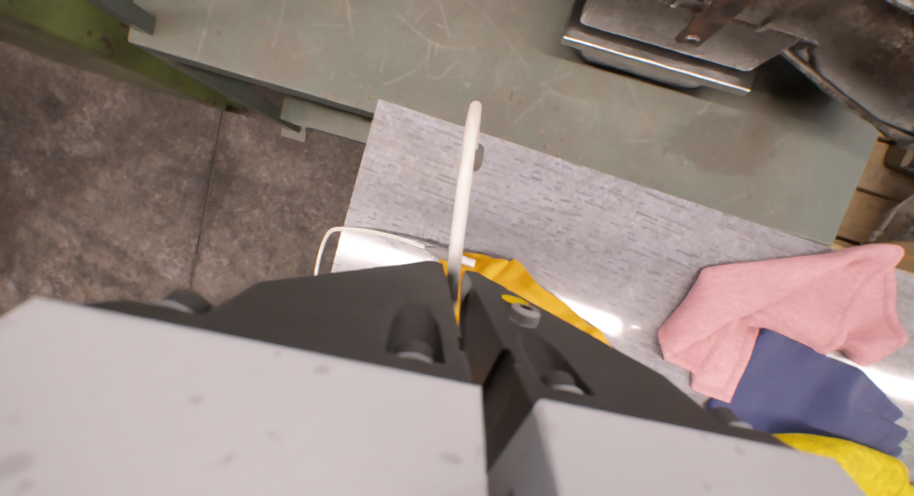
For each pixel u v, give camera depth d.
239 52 0.575
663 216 0.317
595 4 0.419
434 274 0.085
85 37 0.626
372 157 0.321
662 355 0.332
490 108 0.569
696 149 0.564
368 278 0.067
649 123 0.562
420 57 0.564
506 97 0.566
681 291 0.324
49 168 1.143
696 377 0.326
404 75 0.569
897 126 0.420
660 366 0.334
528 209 0.321
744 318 0.311
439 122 0.315
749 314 0.313
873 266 0.308
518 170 0.317
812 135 0.554
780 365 0.323
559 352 0.058
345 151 1.096
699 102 0.555
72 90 1.109
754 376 0.324
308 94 0.580
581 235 0.322
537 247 0.325
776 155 0.560
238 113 1.096
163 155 1.122
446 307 0.064
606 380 0.052
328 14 0.562
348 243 0.332
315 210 1.123
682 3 0.382
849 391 0.317
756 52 0.420
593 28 0.468
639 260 0.323
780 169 0.562
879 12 0.326
